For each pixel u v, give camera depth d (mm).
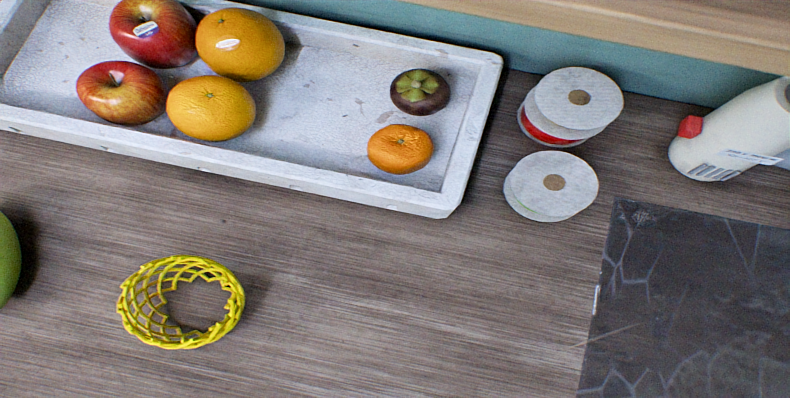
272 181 611
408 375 571
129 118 595
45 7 669
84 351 567
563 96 607
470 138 597
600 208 635
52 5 673
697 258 620
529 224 626
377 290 597
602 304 601
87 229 607
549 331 590
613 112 603
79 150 635
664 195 643
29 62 648
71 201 616
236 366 568
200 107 561
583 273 611
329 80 655
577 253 617
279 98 645
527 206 599
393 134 590
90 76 580
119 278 591
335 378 567
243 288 593
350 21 666
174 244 605
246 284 594
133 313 580
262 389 562
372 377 569
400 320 588
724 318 600
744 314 603
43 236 602
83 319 577
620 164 653
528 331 589
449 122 643
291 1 651
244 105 580
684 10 220
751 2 222
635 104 679
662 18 219
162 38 591
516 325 590
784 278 617
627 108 677
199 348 572
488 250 615
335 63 662
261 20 589
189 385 560
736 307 605
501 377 573
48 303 581
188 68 653
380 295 595
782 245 629
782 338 596
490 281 604
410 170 598
